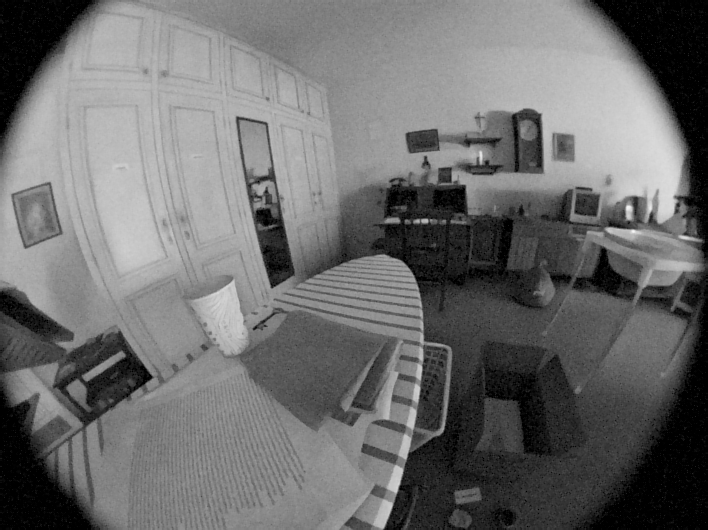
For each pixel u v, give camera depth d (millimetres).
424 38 1181
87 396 525
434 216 1317
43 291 451
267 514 75
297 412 163
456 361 1071
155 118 701
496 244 1994
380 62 1666
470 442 466
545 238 1370
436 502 405
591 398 472
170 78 677
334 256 2757
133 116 584
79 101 294
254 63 1169
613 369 507
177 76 705
